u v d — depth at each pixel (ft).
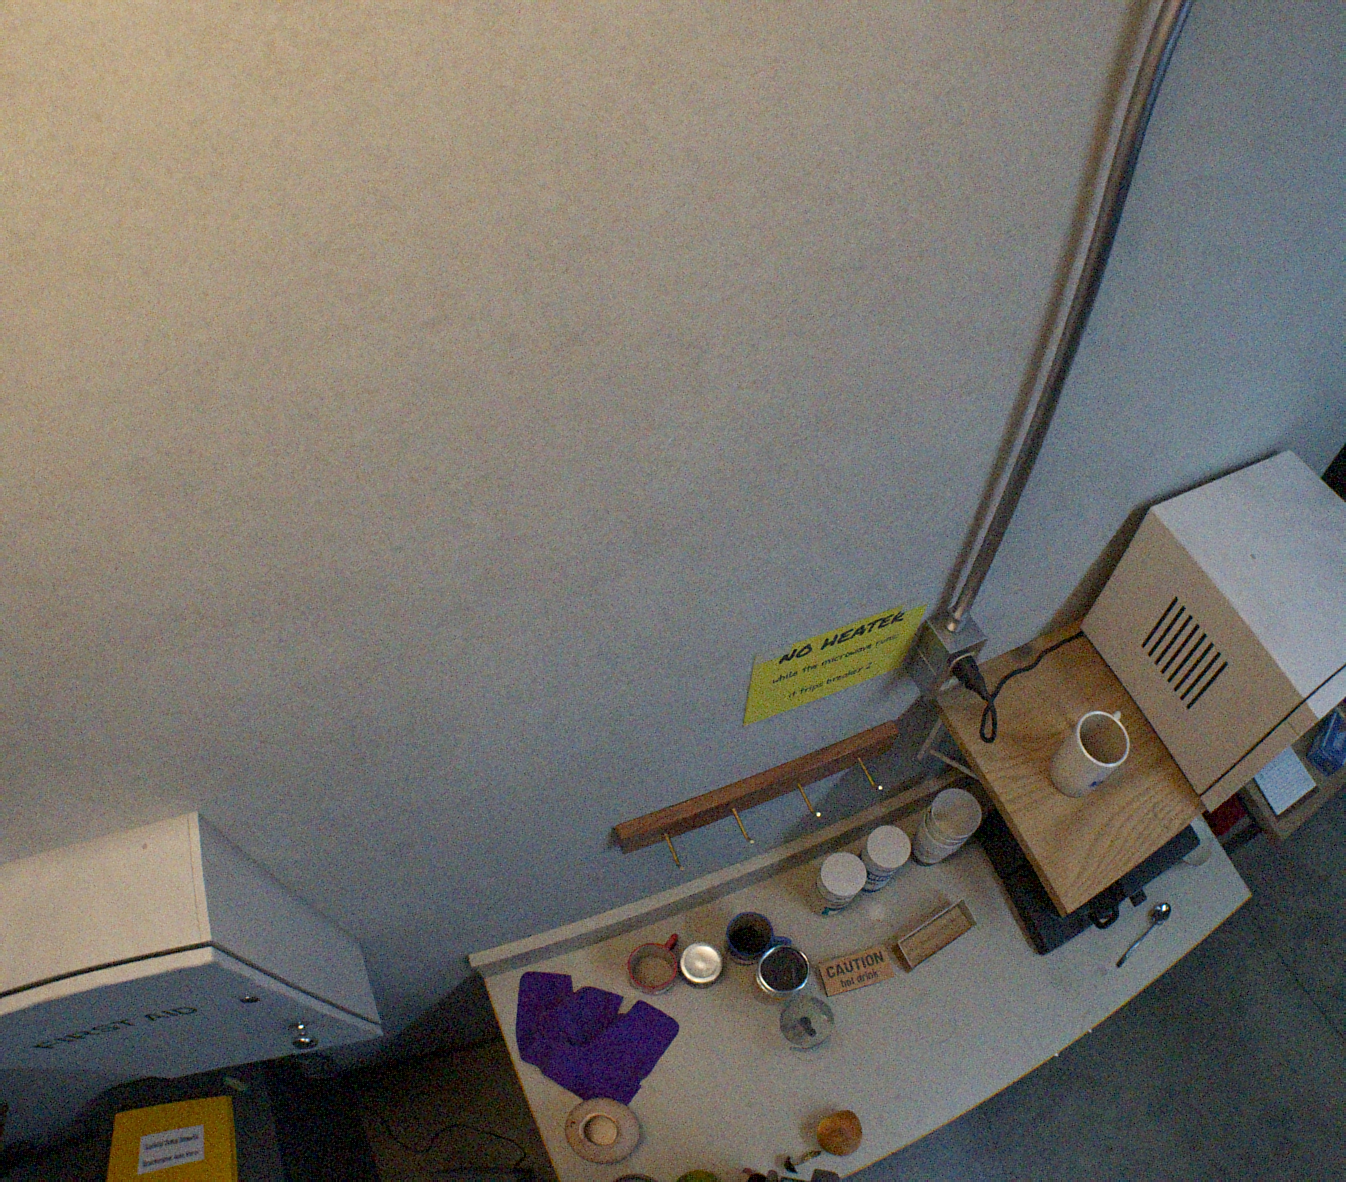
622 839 3.027
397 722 2.000
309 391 1.211
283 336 1.113
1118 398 2.194
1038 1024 3.664
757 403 1.650
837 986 3.879
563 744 2.415
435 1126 5.522
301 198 0.956
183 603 1.409
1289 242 1.913
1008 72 1.182
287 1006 2.113
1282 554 2.613
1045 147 1.353
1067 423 2.181
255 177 0.895
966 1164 5.223
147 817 1.870
